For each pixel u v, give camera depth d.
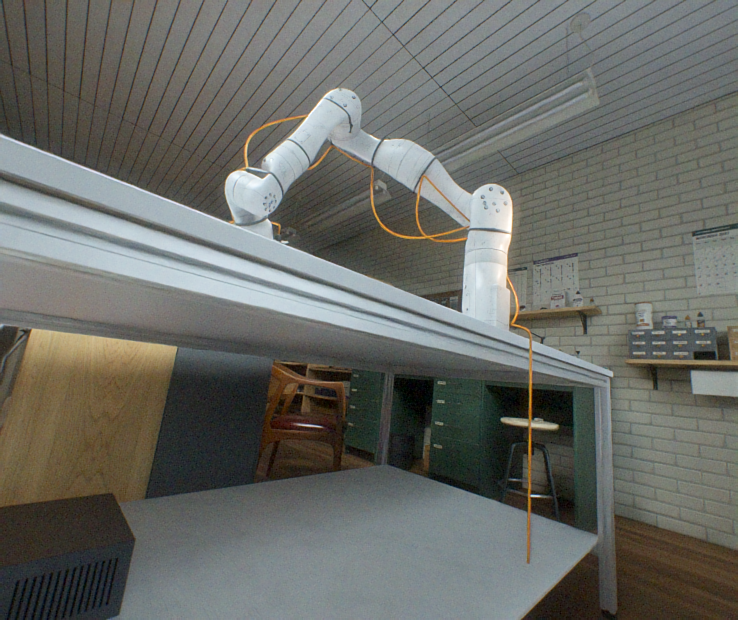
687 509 2.006
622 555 1.644
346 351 1.315
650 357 2.139
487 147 2.276
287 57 2.305
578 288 2.683
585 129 2.670
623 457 2.269
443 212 3.891
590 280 2.638
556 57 2.130
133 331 1.188
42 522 0.691
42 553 0.586
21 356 3.194
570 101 1.860
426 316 0.509
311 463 2.793
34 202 0.222
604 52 2.070
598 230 2.669
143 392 1.287
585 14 1.862
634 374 2.319
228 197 0.682
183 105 2.827
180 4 2.031
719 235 2.150
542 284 2.896
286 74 2.437
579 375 1.078
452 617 0.723
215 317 0.736
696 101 2.337
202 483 1.404
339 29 2.086
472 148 2.296
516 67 2.220
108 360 1.221
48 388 1.109
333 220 3.544
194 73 2.505
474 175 3.372
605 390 1.288
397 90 2.480
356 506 1.302
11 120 3.224
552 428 1.986
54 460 1.107
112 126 3.170
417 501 1.424
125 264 0.254
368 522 1.166
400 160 0.775
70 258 0.232
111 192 0.243
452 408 2.487
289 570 0.837
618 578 1.422
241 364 1.551
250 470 1.545
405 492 1.528
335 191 3.909
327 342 1.040
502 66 2.222
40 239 0.223
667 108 2.414
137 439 1.263
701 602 1.303
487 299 0.697
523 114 1.965
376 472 1.816
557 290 2.796
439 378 2.623
